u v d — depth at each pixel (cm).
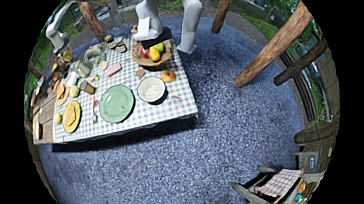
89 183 80.1
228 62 162.6
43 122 34.1
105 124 43.7
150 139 112.1
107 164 96.1
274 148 116.6
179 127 119.5
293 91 163.7
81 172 83.4
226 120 128.3
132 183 92.3
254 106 137.4
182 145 113.2
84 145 98.7
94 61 56.6
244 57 174.0
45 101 40.6
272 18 297.3
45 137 30.8
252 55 180.7
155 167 103.2
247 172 104.5
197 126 121.9
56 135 35.3
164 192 92.6
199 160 108.5
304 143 99.5
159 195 90.2
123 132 49.0
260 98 143.4
